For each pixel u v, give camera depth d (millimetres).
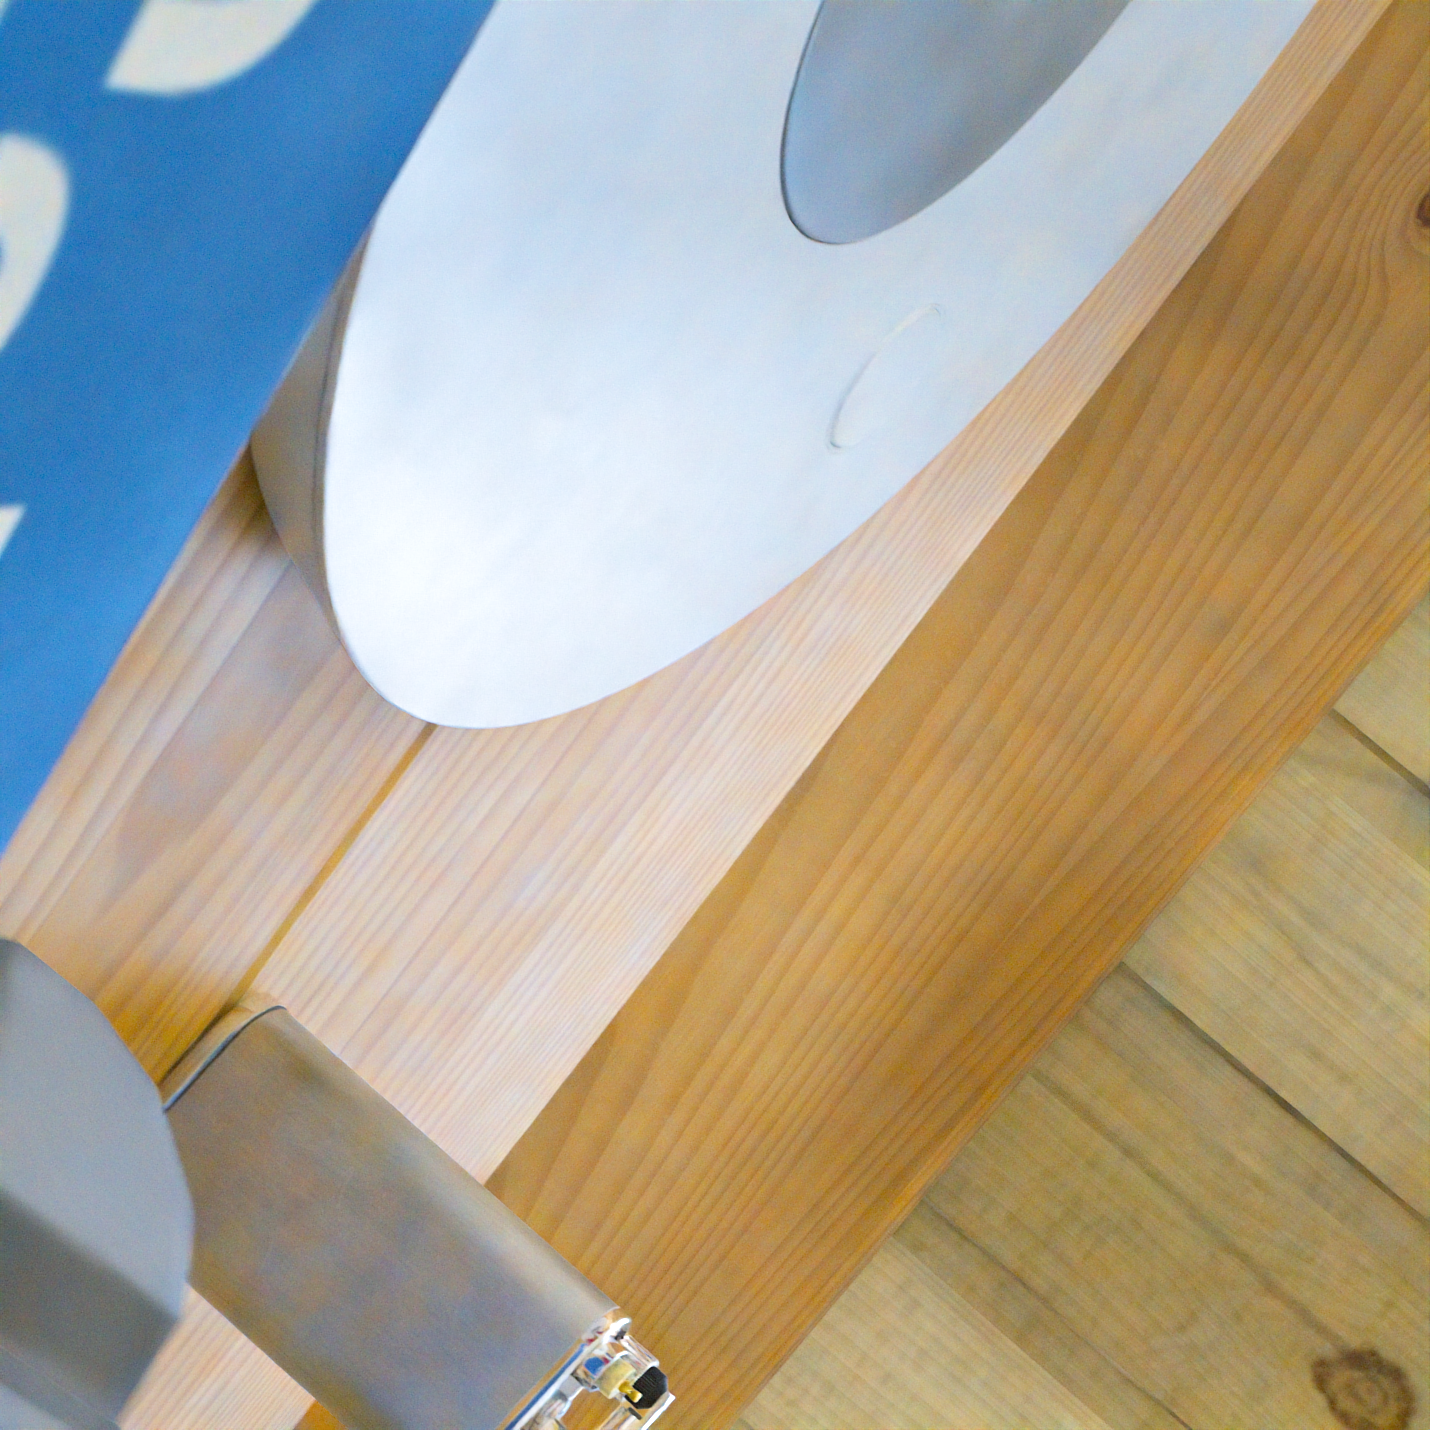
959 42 329
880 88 322
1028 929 933
